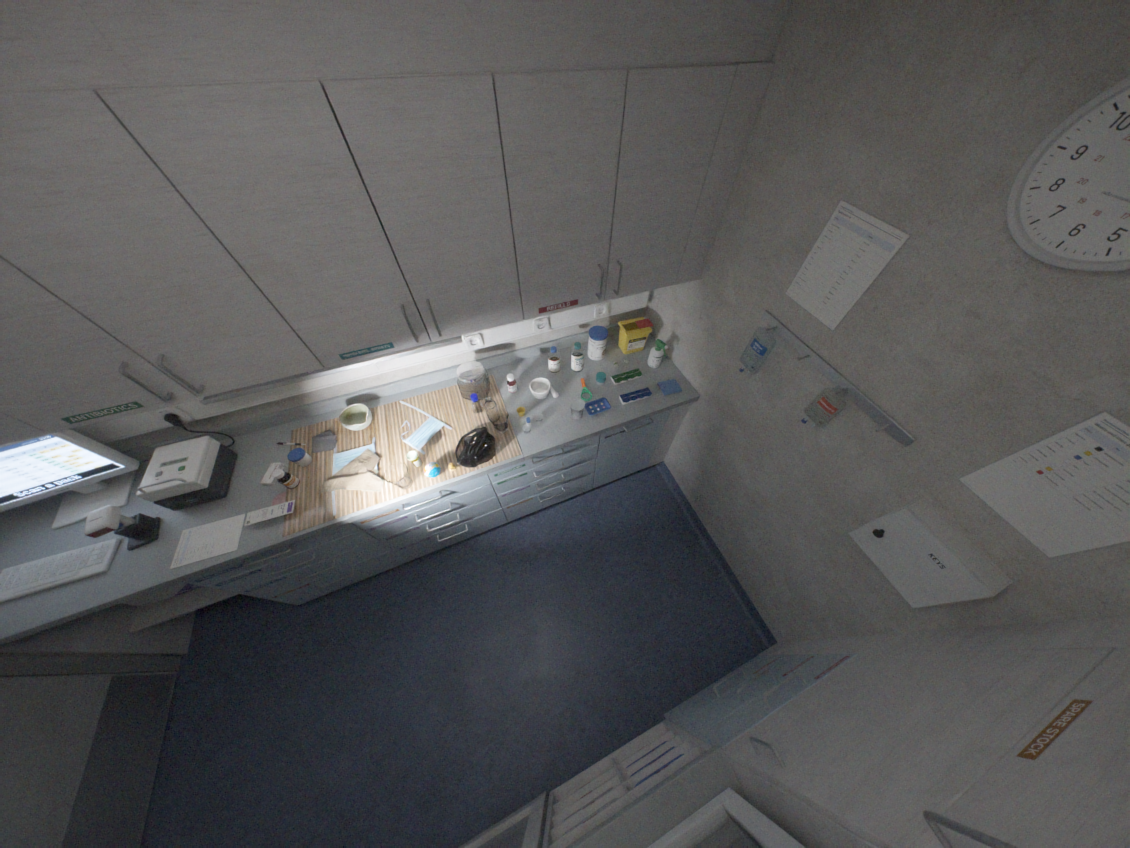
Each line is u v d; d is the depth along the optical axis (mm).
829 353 1101
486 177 917
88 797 1315
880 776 617
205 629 1865
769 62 986
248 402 1434
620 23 807
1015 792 471
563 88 840
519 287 1235
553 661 1837
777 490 1501
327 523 1351
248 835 1445
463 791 1543
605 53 837
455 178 891
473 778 1568
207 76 634
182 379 962
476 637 1889
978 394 800
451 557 2131
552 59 807
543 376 1860
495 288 1177
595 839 894
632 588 2063
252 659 1796
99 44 568
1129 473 637
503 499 1884
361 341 1127
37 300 752
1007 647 788
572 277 1270
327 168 779
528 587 2046
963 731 619
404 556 1938
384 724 1665
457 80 755
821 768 716
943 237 776
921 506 952
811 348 1151
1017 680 672
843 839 589
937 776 557
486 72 778
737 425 1618
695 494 2190
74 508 1337
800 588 1552
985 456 822
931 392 883
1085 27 551
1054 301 660
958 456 871
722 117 1050
